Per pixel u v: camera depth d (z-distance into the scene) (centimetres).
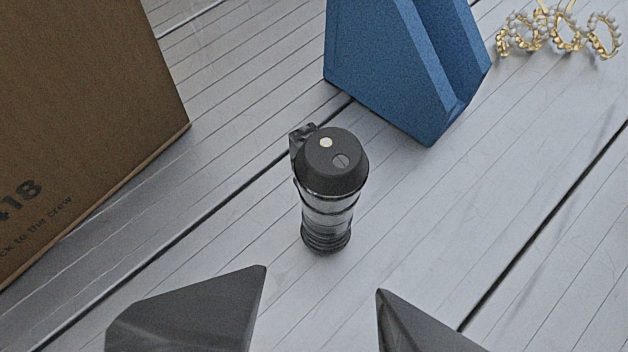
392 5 22.4
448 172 28.0
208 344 7.8
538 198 27.0
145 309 8.6
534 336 22.9
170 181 27.3
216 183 27.1
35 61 17.9
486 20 35.5
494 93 31.5
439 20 26.1
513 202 27.0
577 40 31.6
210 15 35.2
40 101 19.0
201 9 35.5
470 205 26.8
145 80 23.5
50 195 22.6
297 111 30.3
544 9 32.3
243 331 8.5
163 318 8.4
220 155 28.3
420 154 28.5
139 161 27.0
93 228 25.6
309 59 32.7
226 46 33.4
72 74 19.6
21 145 19.5
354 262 24.7
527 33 34.8
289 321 23.1
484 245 25.5
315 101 30.8
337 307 23.5
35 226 22.9
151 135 26.5
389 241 25.5
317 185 16.7
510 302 23.8
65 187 23.1
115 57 21.0
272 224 25.8
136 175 27.4
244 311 9.6
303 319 23.2
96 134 22.8
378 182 27.5
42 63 18.1
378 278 24.2
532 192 27.4
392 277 24.4
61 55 18.6
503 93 31.5
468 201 27.0
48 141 20.6
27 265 24.0
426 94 25.1
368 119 30.1
